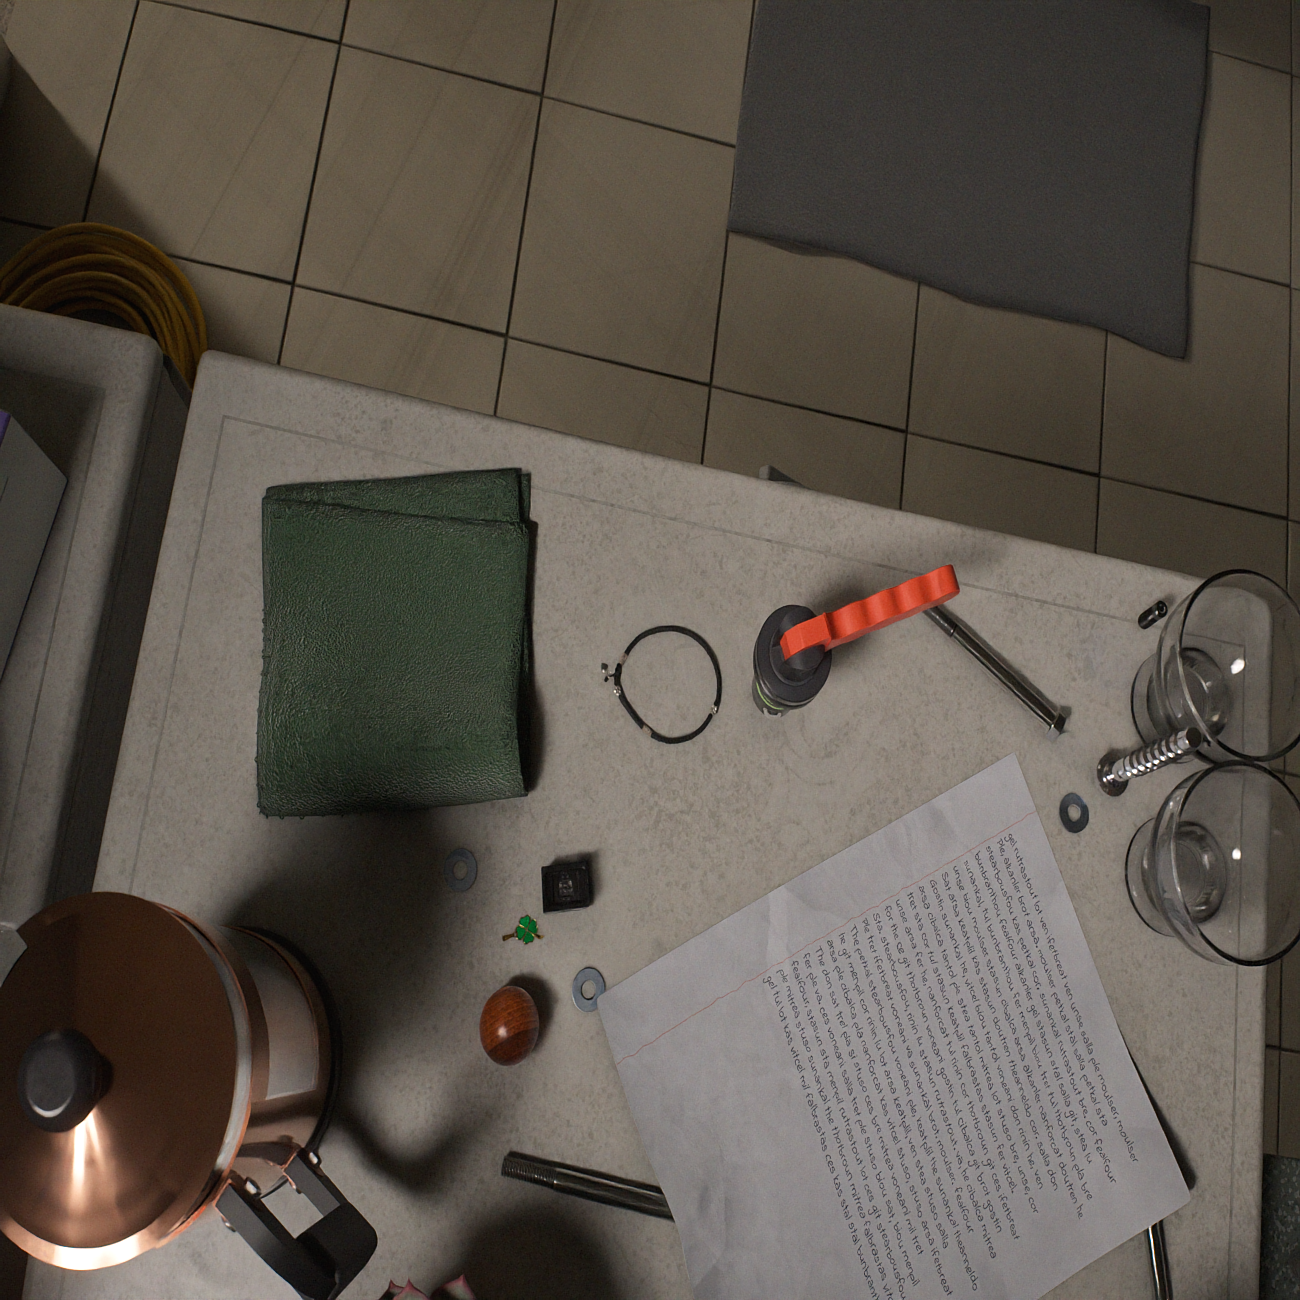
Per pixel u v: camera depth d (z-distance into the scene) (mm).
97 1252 440
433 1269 643
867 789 723
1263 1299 778
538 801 695
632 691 714
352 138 1807
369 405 725
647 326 1816
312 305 1752
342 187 1791
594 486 735
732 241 1861
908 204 1904
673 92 1893
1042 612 759
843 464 1818
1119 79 2002
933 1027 701
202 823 669
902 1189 683
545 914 680
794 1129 680
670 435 1789
